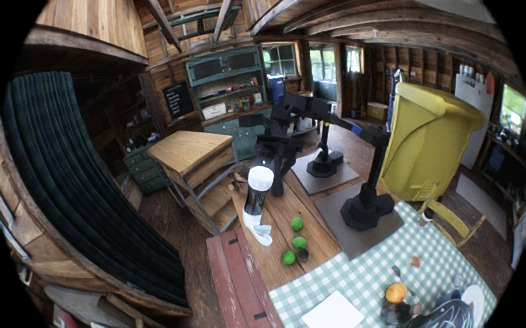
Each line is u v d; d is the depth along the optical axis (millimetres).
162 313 636
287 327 332
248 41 2096
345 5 905
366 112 3969
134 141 2272
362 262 472
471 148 1032
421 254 374
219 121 2230
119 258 498
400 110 1086
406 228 510
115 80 1428
